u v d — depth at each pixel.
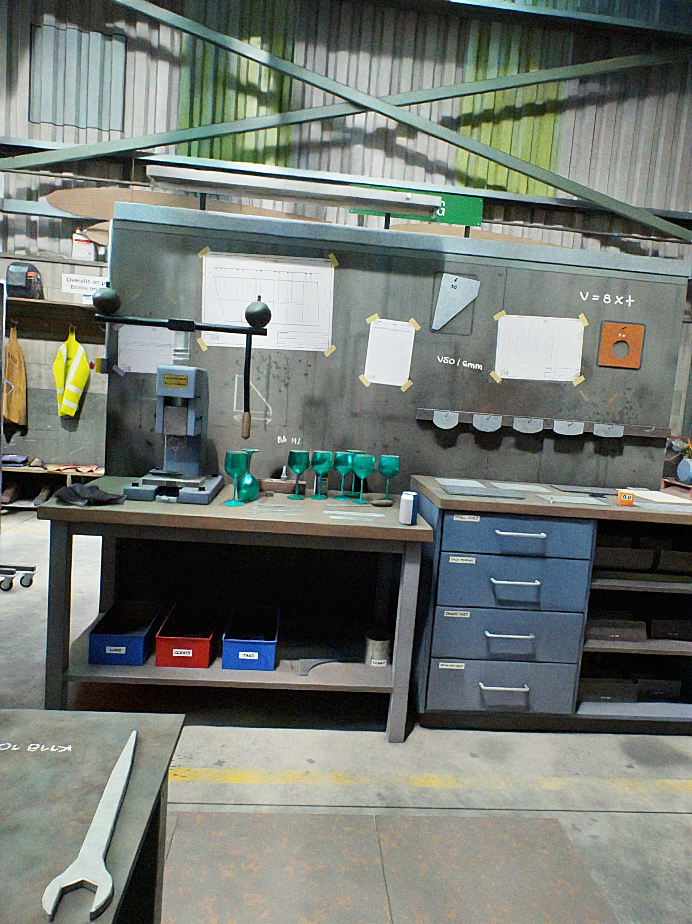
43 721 0.819
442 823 1.905
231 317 2.780
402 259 2.815
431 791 2.060
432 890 1.643
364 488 2.914
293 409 2.848
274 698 2.590
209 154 5.574
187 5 5.425
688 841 1.917
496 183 5.812
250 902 1.559
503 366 2.905
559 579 2.377
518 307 2.881
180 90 5.493
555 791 2.113
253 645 2.336
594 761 2.313
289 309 2.797
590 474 2.998
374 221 5.755
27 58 5.369
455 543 2.328
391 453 2.908
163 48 5.446
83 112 5.482
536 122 5.816
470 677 2.391
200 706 2.480
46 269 5.376
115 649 2.295
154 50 5.478
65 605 2.179
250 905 1.550
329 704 2.577
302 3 5.501
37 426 5.513
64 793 0.683
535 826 1.925
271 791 1.996
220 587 2.911
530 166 5.473
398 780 2.105
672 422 5.990
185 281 2.748
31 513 5.498
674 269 2.917
